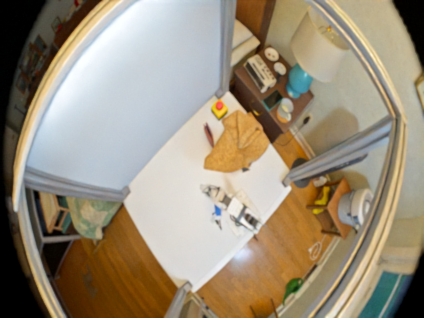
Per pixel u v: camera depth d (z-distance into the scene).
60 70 0.147
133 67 0.416
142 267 1.457
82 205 0.952
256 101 1.145
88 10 1.421
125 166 0.743
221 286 1.440
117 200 0.802
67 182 0.414
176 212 0.874
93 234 1.095
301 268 1.457
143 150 0.791
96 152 0.505
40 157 0.256
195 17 0.445
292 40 0.726
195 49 0.570
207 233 0.857
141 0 0.272
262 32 1.104
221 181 0.903
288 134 1.697
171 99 0.693
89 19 0.190
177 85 0.655
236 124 0.938
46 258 1.138
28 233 0.133
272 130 1.190
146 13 0.314
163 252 0.835
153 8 0.317
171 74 0.578
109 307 1.326
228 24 0.523
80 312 1.229
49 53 1.195
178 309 0.581
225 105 0.917
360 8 0.375
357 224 0.872
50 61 1.311
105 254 1.459
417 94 0.235
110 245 1.482
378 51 0.429
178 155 0.925
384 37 0.332
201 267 0.824
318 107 1.176
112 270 1.429
